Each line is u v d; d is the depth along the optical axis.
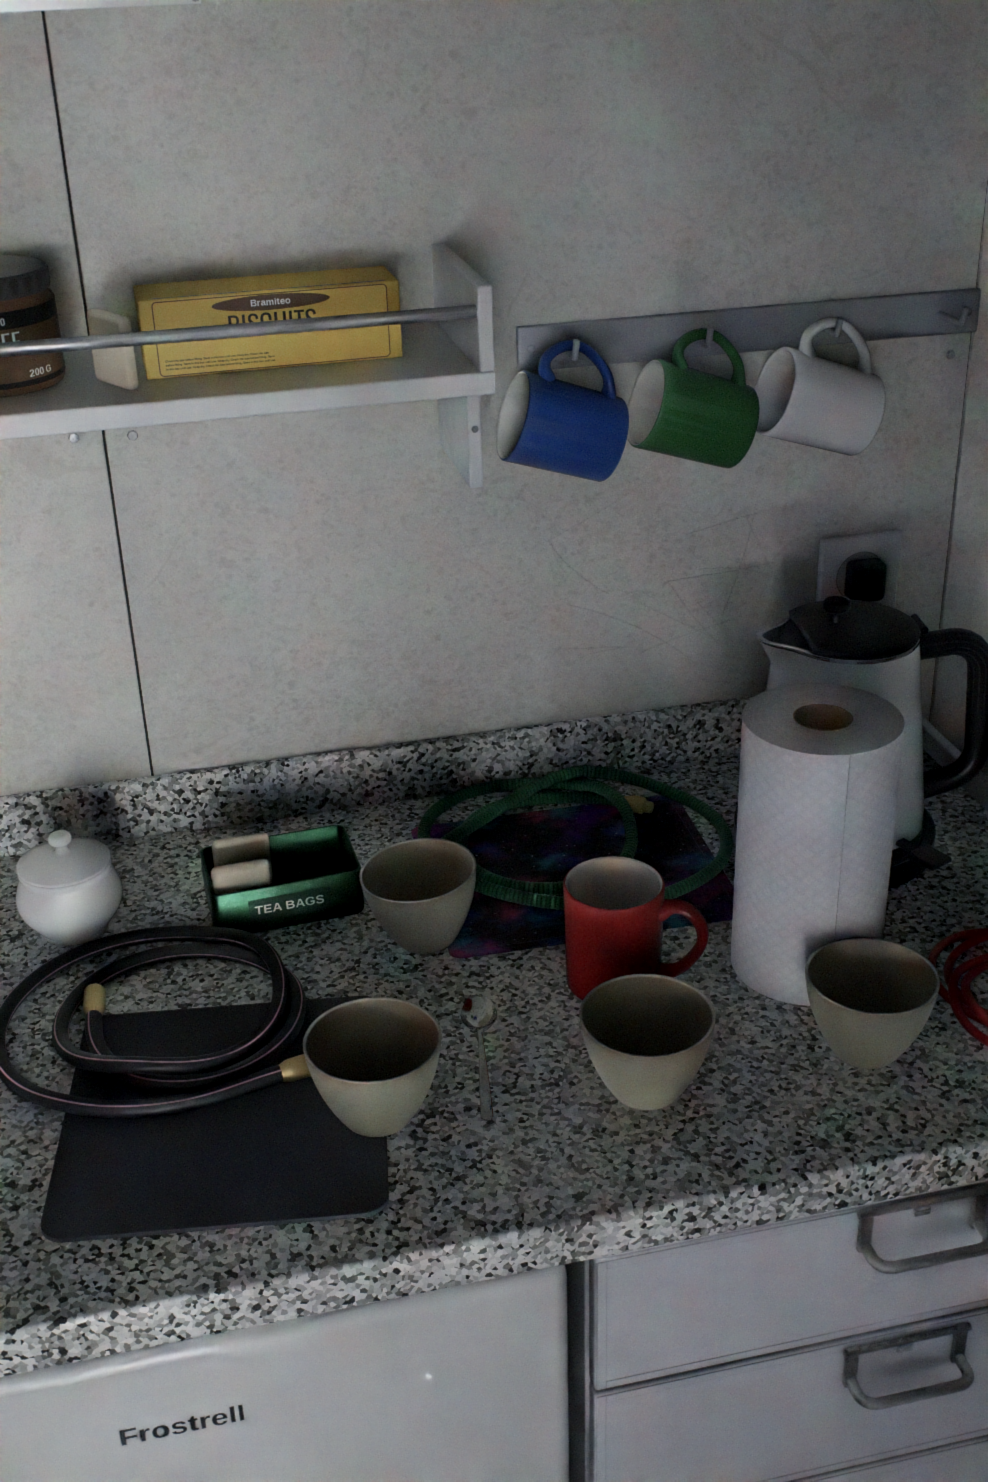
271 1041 1.261
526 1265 1.110
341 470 1.468
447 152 1.366
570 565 1.564
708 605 1.619
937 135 1.458
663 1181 1.136
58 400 1.229
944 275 1.520
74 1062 1.243
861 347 1.480
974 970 1.331
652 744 1.659
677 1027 1.234
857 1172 1.145
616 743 1.649
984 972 1.343
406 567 1.525
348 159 1.350
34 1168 1.165
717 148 1.417
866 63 1.414
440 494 1.501
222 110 1.310
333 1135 1.182
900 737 1.229
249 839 1.450
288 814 1.597
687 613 1.618
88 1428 1.111
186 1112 1.208
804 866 1.249
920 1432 1.332
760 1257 1.194
